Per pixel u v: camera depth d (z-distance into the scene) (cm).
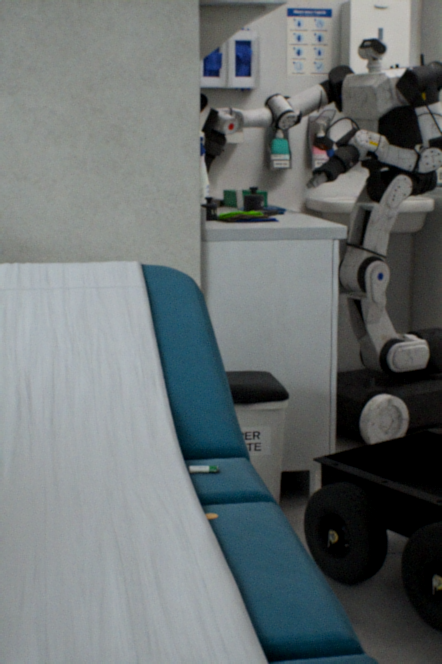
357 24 463.3
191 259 307.2
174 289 214.2
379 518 259.6
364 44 386.5
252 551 128.2
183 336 198.8
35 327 196.2
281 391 286.2
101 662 100.9
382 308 398.0
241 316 315.2
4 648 103.2
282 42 475.0
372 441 377.4
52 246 299.9
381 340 404.1
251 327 316.3
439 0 461.7
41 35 288.8
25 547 127.8
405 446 303.6
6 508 142.2
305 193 489.5
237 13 310.5
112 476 153.8
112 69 293.6
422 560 242.3
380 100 378.2
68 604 112.3
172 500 145.0
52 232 299.1
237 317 315.0
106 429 169.6
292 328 318.5
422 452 308.5
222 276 311.9
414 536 243.3
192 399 181.1
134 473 155.0
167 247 305.4
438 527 238.2
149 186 301.3
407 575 245.9
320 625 109.3
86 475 154.4
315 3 474.2
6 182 294.5
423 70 368.2
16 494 147.0
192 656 102.1
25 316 199.8
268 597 115.3
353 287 397.5
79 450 162.9
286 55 476.3
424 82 367.3
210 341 198.7
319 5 474.6
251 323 316.1
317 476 353.0
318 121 478.8
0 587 116.0
